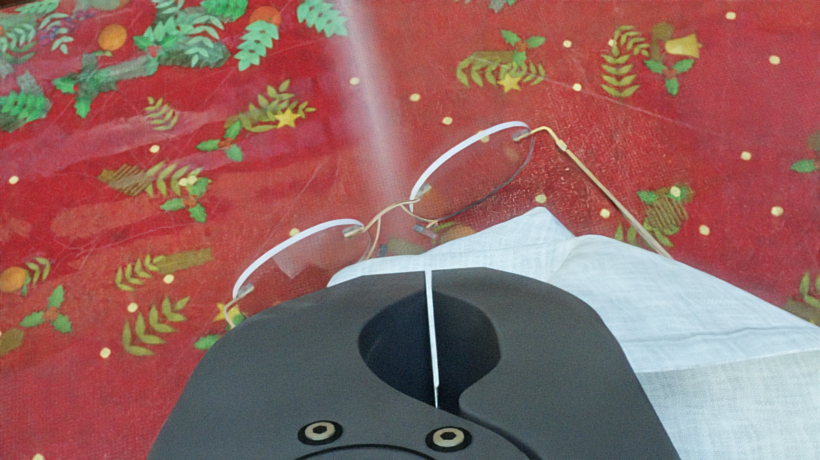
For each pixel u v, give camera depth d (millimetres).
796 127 335
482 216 330
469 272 183
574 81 358
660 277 252
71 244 343
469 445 105
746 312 241
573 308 142
